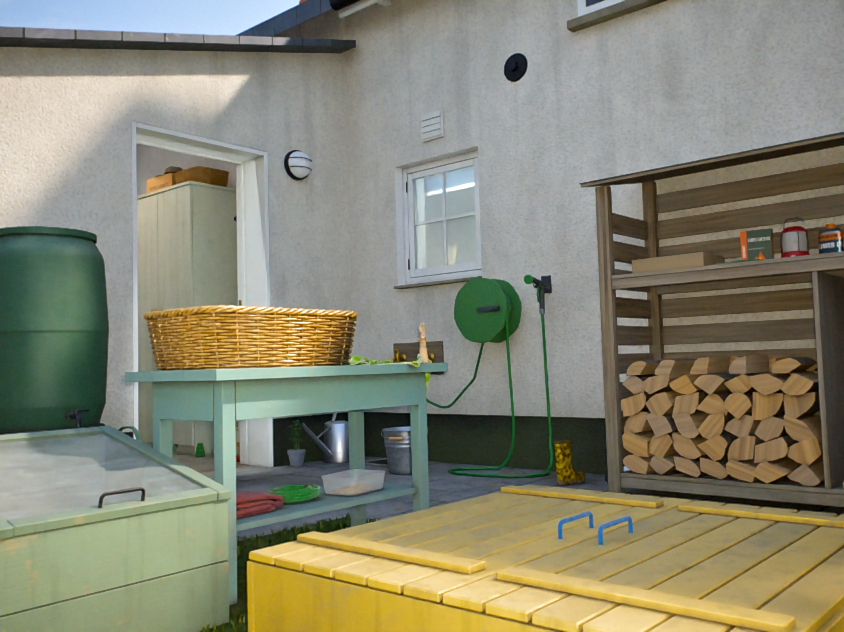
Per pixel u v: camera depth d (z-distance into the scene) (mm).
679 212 4033
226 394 2120
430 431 5077
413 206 5335
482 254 4844
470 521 1990
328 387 2392
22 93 3973
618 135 4269
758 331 3726
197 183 5925
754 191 3757
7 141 3904
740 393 3266
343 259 5559
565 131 4486
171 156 7086
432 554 1595
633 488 3781
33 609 1610
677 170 3506
